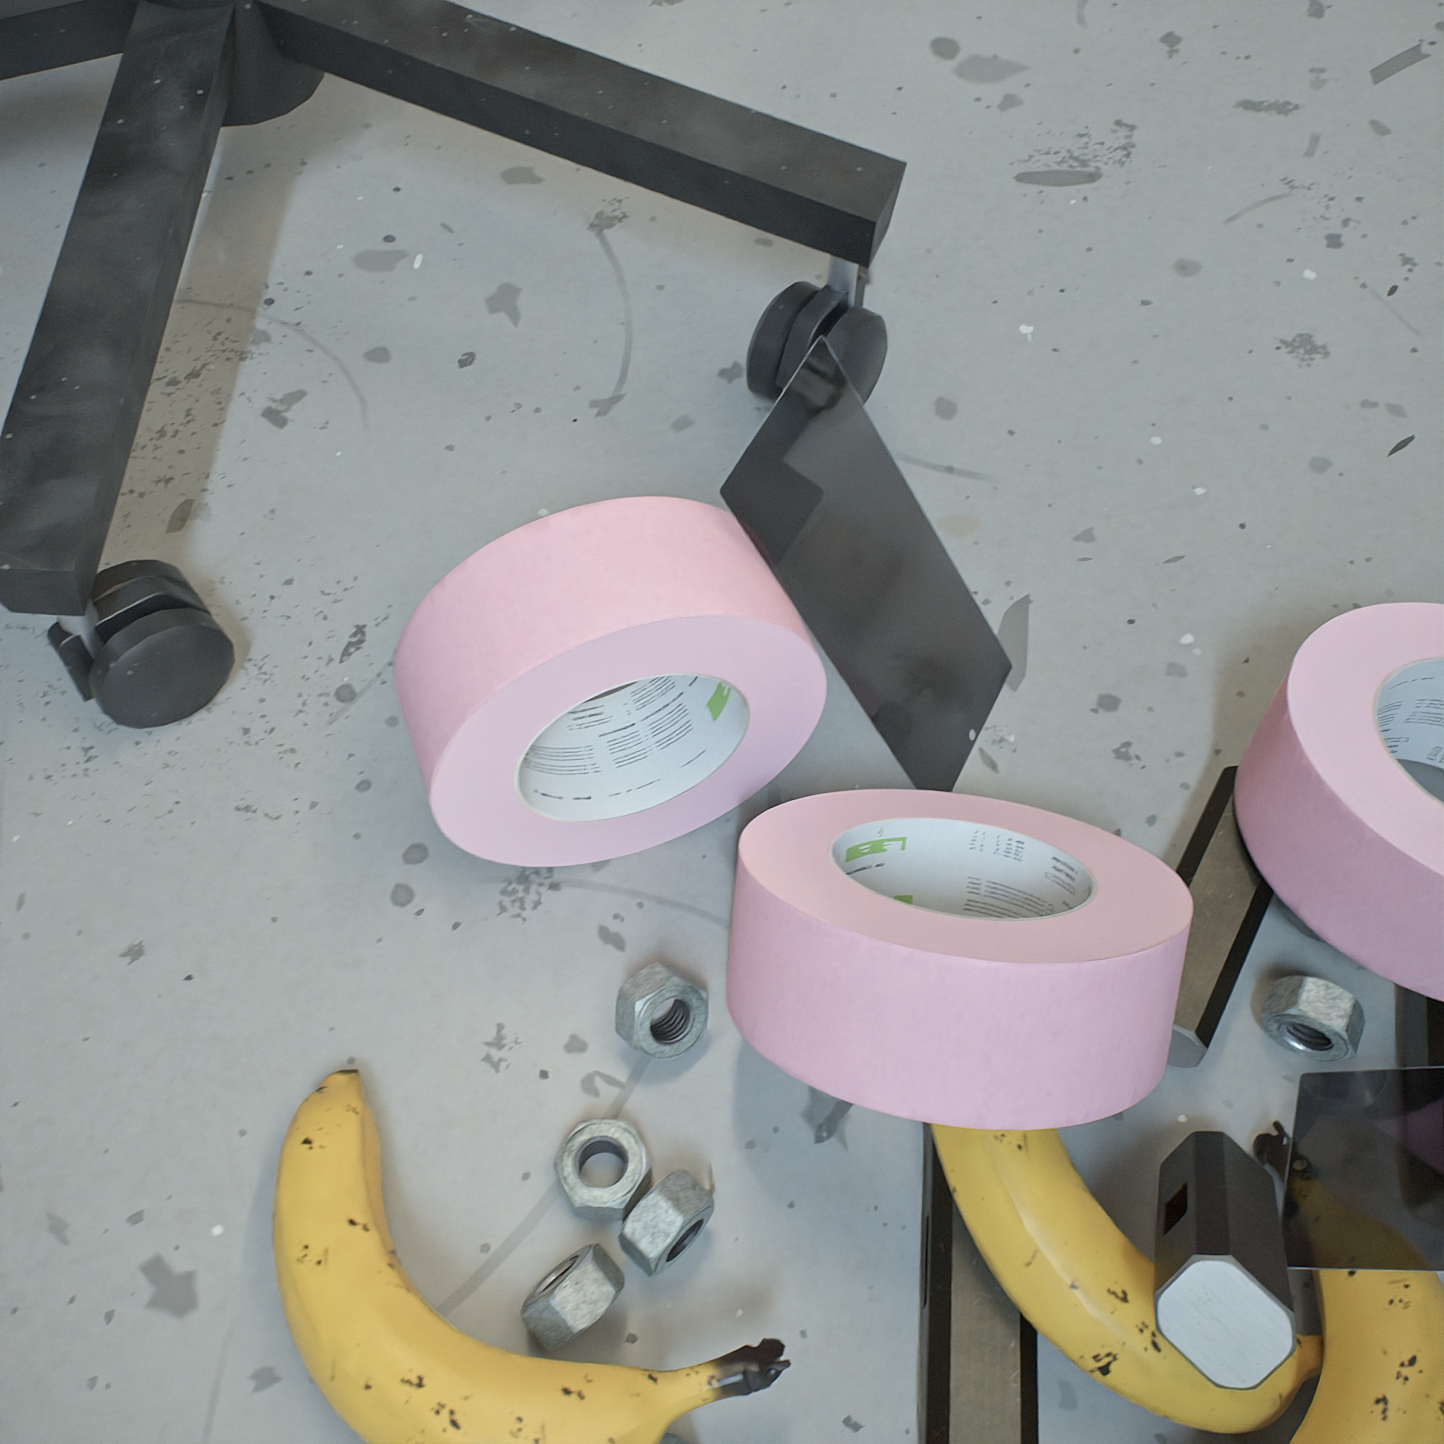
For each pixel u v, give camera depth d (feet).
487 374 2.320
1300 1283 1.633
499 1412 1.408
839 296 2.161
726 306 2.397
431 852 1.895
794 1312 1.615
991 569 2.127
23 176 2.546
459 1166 1.693
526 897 1.863
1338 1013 1.694
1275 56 2.717
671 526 1.630
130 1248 1.649
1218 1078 1.748
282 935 1.837
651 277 2.430
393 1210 1.669
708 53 2.725
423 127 2.618
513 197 2.527
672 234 2.482
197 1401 1.571
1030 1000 1.401
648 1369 1.586
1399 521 2.172
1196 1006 1.698
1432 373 2.321
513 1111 1.725
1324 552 2.143
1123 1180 1.688
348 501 2.189
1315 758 1.651
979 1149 1.500
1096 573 2.124
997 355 2.342
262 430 2.259
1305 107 2.645
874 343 2.178
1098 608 2.093
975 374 2.321
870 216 2.006
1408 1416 1.397
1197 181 2.548
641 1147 1.653
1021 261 2.450
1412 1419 1.395
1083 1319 1.454
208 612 1.960
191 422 2.267
